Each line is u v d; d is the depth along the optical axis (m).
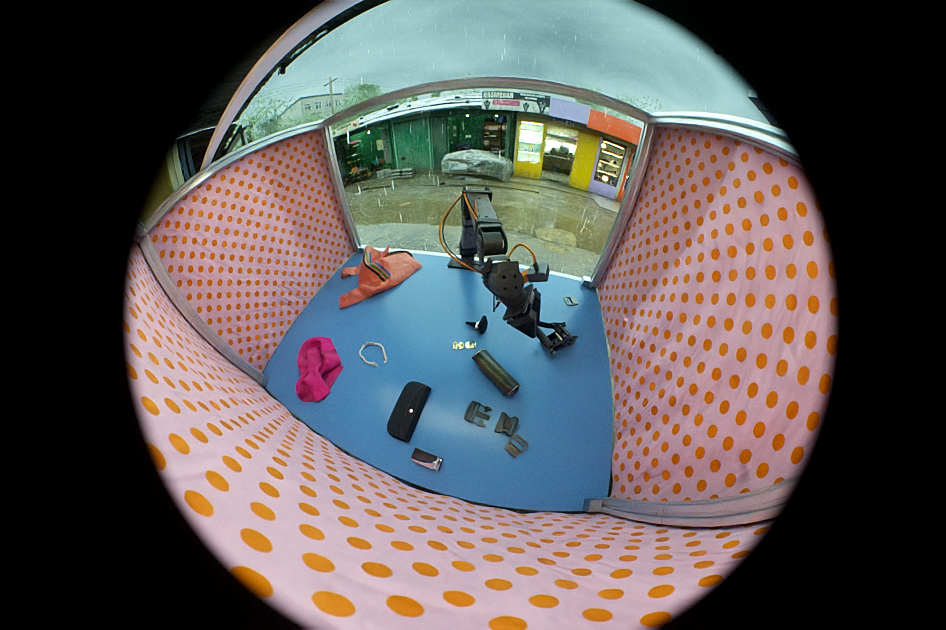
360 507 0.164
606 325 0.724
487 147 7.033
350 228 0.919
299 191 0.543
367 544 0.088
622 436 0.436
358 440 0.454
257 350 0.509
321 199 0.685
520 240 2.660
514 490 0.396
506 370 0.622
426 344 0.675
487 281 0.456
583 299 0.835
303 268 0.719
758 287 0.104
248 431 0.134
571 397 0.562
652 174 0.395
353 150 6.278
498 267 0.372
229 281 0.338
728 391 0.150
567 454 0.452
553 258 2.409
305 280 0.746
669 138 0.249
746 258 0.126
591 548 0.127
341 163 6.083
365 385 0.567
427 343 0.678
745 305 0.137
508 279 0.381
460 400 0.558
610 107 0.311
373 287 0.800
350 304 0.786
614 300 0.689
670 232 0.355
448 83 0.353
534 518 0.308
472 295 0.828
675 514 0.117
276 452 0.150
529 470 0.430
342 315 0.746
